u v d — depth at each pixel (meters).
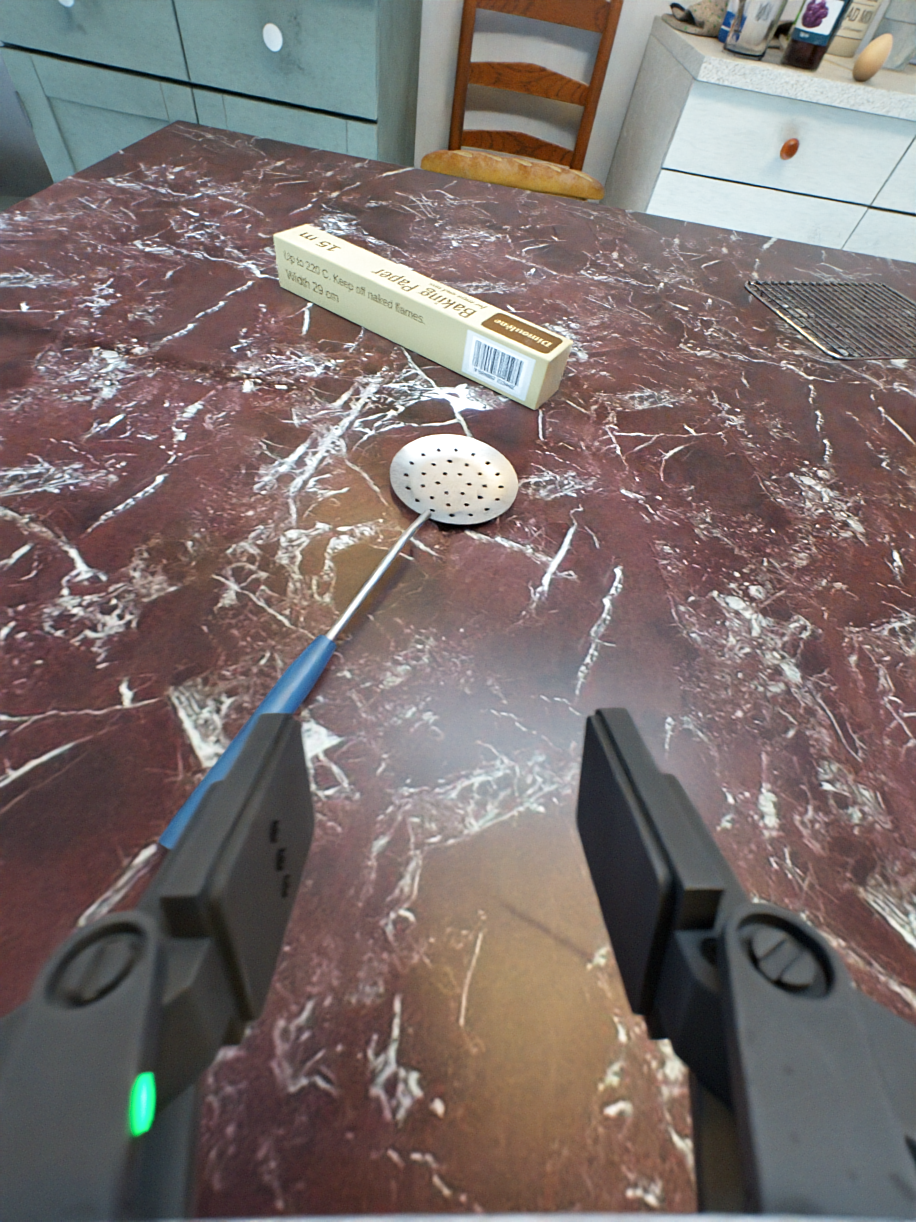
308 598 0.306
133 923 0.062
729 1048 0.053
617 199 1.270
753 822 0.259
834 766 0.284
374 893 0.220
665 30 1.094
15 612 0.277
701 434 0.467
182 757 0.243
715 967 0.062
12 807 0.222
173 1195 0.057
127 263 0.520
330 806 0.238
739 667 0.316
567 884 0.231
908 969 0.229
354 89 0.919
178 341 0.449
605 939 0.221
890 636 0.347
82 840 0.218
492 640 0.304
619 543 0.368
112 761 0.238
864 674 0.325
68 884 0.209
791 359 0.581
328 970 0.202
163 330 0.457
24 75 0.954
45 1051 0.051
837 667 0.325
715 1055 0.062
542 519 0.373
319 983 0.200
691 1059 0.065
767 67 0.846
